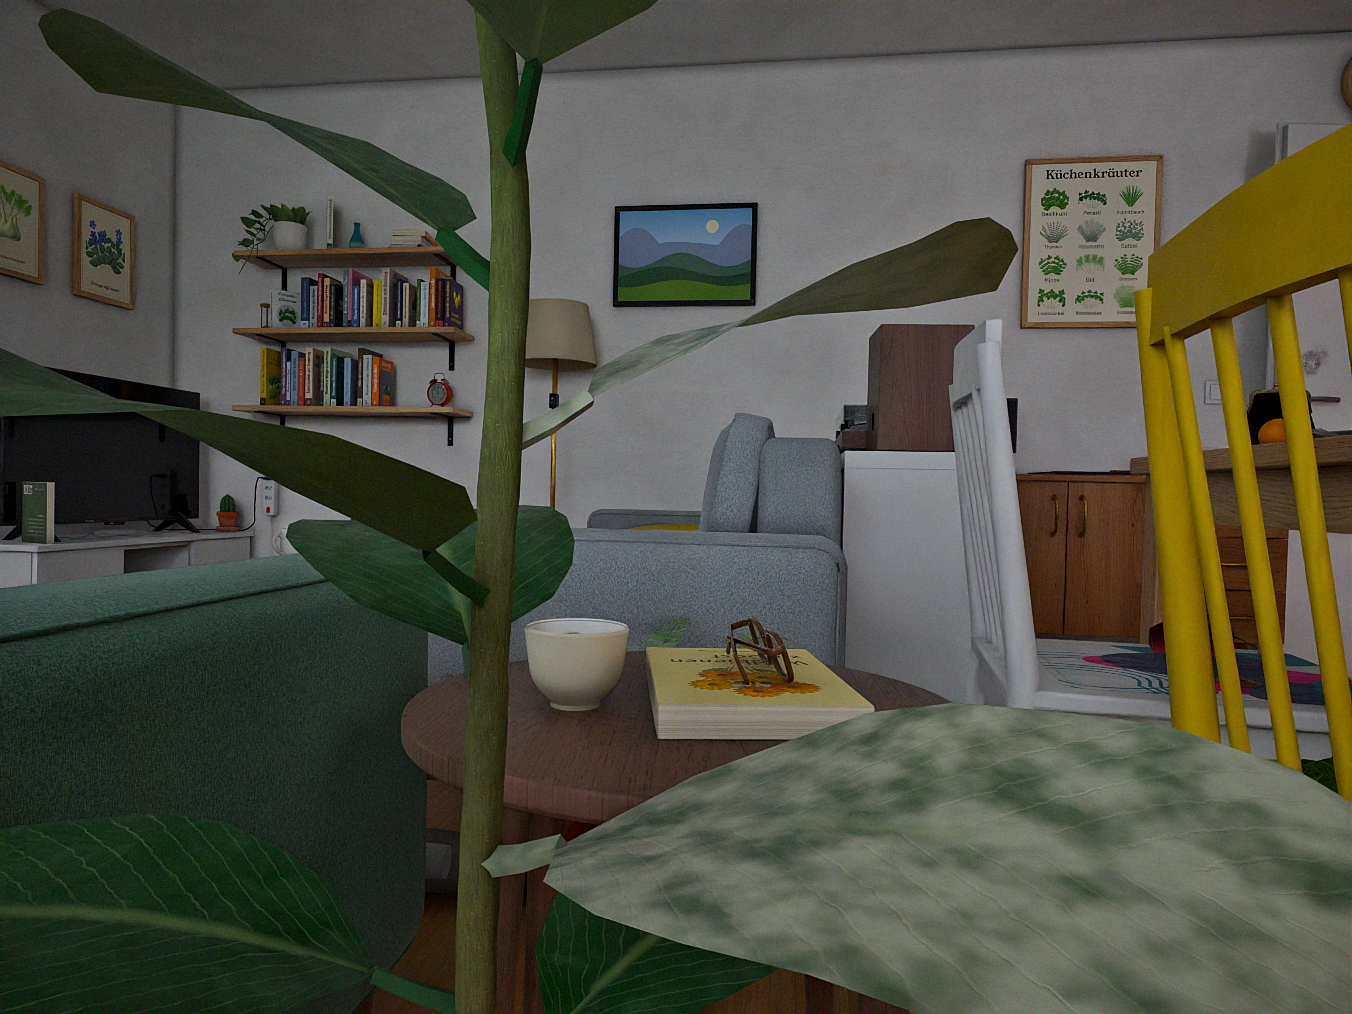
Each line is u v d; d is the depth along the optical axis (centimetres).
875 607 188.9
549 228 370.1
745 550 145.8
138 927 26.2
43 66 325.9
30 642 48.0
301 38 344.6
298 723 71.6
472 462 377.3
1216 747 22.5
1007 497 97.9
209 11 326.4
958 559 186.1
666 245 360.9
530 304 342.1
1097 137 336.6
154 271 384.6
